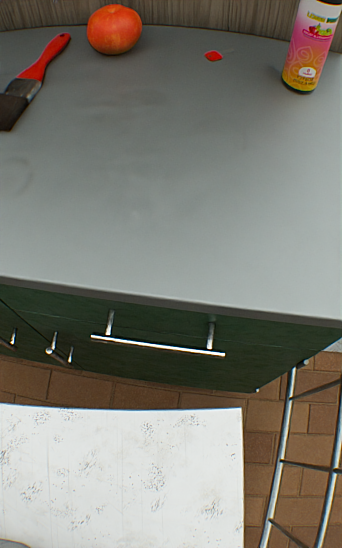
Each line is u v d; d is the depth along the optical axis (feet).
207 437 1.240
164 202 1.482
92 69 1.771
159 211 1.468
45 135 1.613
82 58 1.809
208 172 1.532
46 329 2.336
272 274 1.380
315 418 3.969
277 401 4.055
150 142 1.588
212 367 2.690
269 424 3.960
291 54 1.544
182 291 1.358
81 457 1.211
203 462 1.209
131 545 1.100
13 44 1.896
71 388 4.098
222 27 1.872
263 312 1.341
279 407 4.025
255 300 1.347
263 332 1.743
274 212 1.470
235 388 3.574
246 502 3.655
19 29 1.958
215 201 1.485
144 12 1.833
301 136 1.611
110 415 1.265
